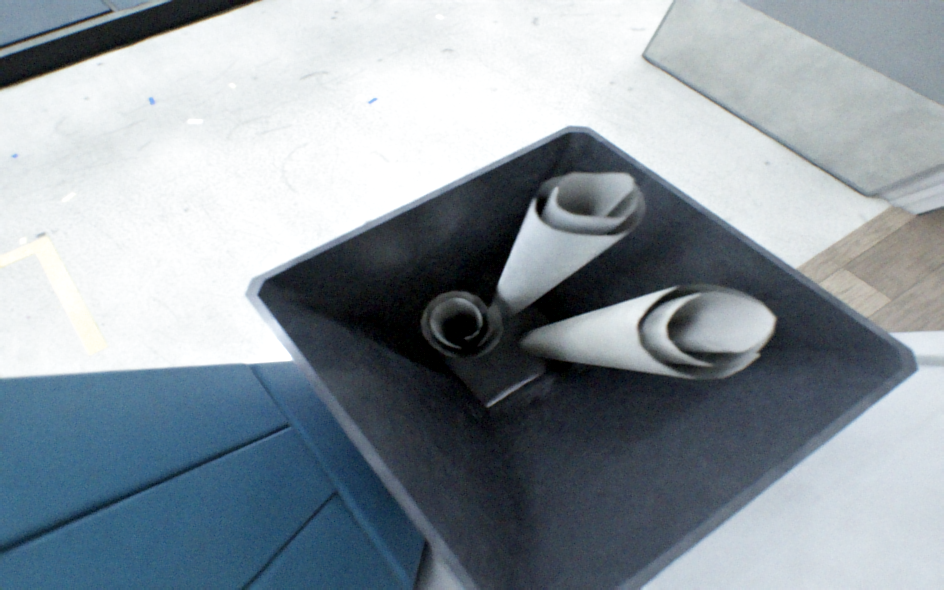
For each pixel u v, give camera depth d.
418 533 0.375
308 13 1.253
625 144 0.998
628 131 1.016
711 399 0.297
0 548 0.131
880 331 0.229
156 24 1.208
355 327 0.381
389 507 0.369
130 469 0.188
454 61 1.143
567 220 0.194
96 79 1.150
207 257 0.894
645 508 0.219
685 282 0.331
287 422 0.346
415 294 0.500
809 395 0.235
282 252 0.894
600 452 0.312
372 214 0.930
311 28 1.221
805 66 0.823
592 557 0.205
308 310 0.299
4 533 0.134
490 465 0.381
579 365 0.651
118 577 0.150
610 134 1.013
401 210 0.272
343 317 0.374
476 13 1.231
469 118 1.049
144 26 1.196
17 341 0.822
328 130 1.044
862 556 0.169
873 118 0.793
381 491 0.381
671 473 0.237
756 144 0.988
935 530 0.163
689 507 0.203
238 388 0.318
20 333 0.829
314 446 0.344
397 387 0.329
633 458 0.275
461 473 0.286
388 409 0.268
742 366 0.216
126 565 0.156
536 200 0.217
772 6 0.796
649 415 0.329
